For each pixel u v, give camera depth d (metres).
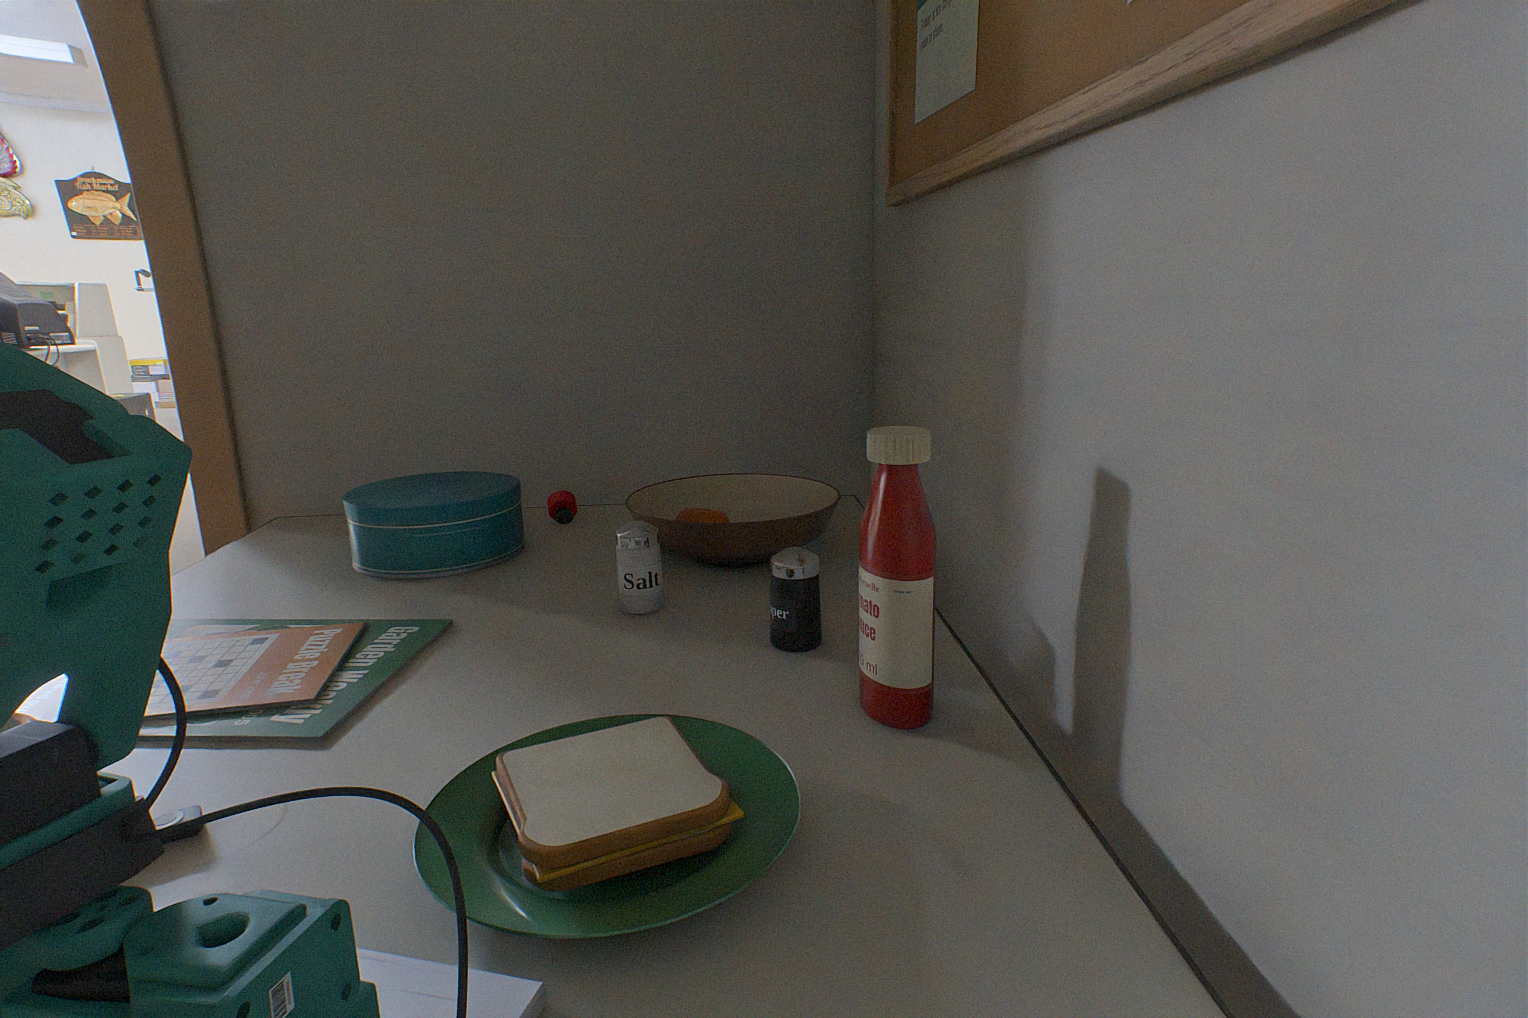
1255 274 0.365
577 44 1.088
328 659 0.688
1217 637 0.403
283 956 0.283
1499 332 0.258
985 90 0.661
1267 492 0.363
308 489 1.195
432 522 0.888
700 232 1.150
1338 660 0.326
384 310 1.147
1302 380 0.339
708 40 1.097
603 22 1.084
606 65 1.096
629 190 1.132
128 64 1.050
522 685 0.652
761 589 0.841
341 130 1.093
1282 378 0.351
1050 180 0.573
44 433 0.256
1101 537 0.517
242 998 0.269
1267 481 0.362
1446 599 0.278
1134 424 0.472
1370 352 0.304
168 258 1.100
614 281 1.157
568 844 0.410
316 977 0.298
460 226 1.129
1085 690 0.549
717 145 1.126
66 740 0.305
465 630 0.760
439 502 0.900
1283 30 0.317
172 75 1.068
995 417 0.696
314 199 1.110
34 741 0.301
